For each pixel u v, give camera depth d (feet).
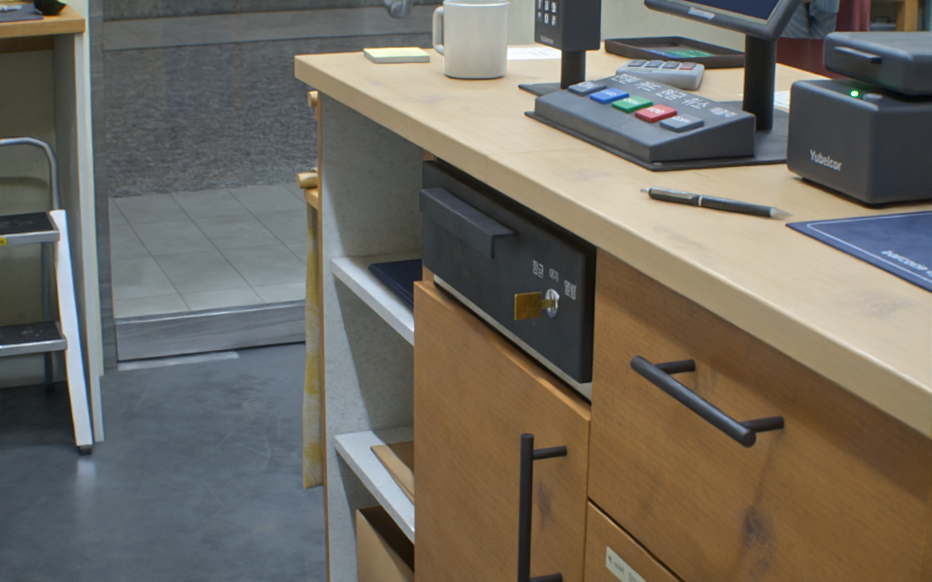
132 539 9.036
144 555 8.842
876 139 4.311
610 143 5.065
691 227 4.152
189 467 10.090
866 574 3.296
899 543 3.173
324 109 7.063
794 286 3.642
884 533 3.223
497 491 5.294
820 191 4.593
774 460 3.622
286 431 10.733
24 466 10.003
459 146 5.213
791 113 4.681
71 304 10.422
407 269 6.956
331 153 7.132
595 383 4.499
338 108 7.087
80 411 10.297
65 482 9.786
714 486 3.901
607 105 5.322
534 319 4.873
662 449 4.148
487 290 5.215
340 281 7.314
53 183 10.493
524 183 4.739
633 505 4.339
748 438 3.475
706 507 3.948
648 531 4.265
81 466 10.042
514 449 5.117
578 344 4.589
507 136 5.283
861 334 3.304
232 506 9.534
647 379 3.884
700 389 3.927
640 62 6.564
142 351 12.013
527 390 4.970
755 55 5.340
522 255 4.914
